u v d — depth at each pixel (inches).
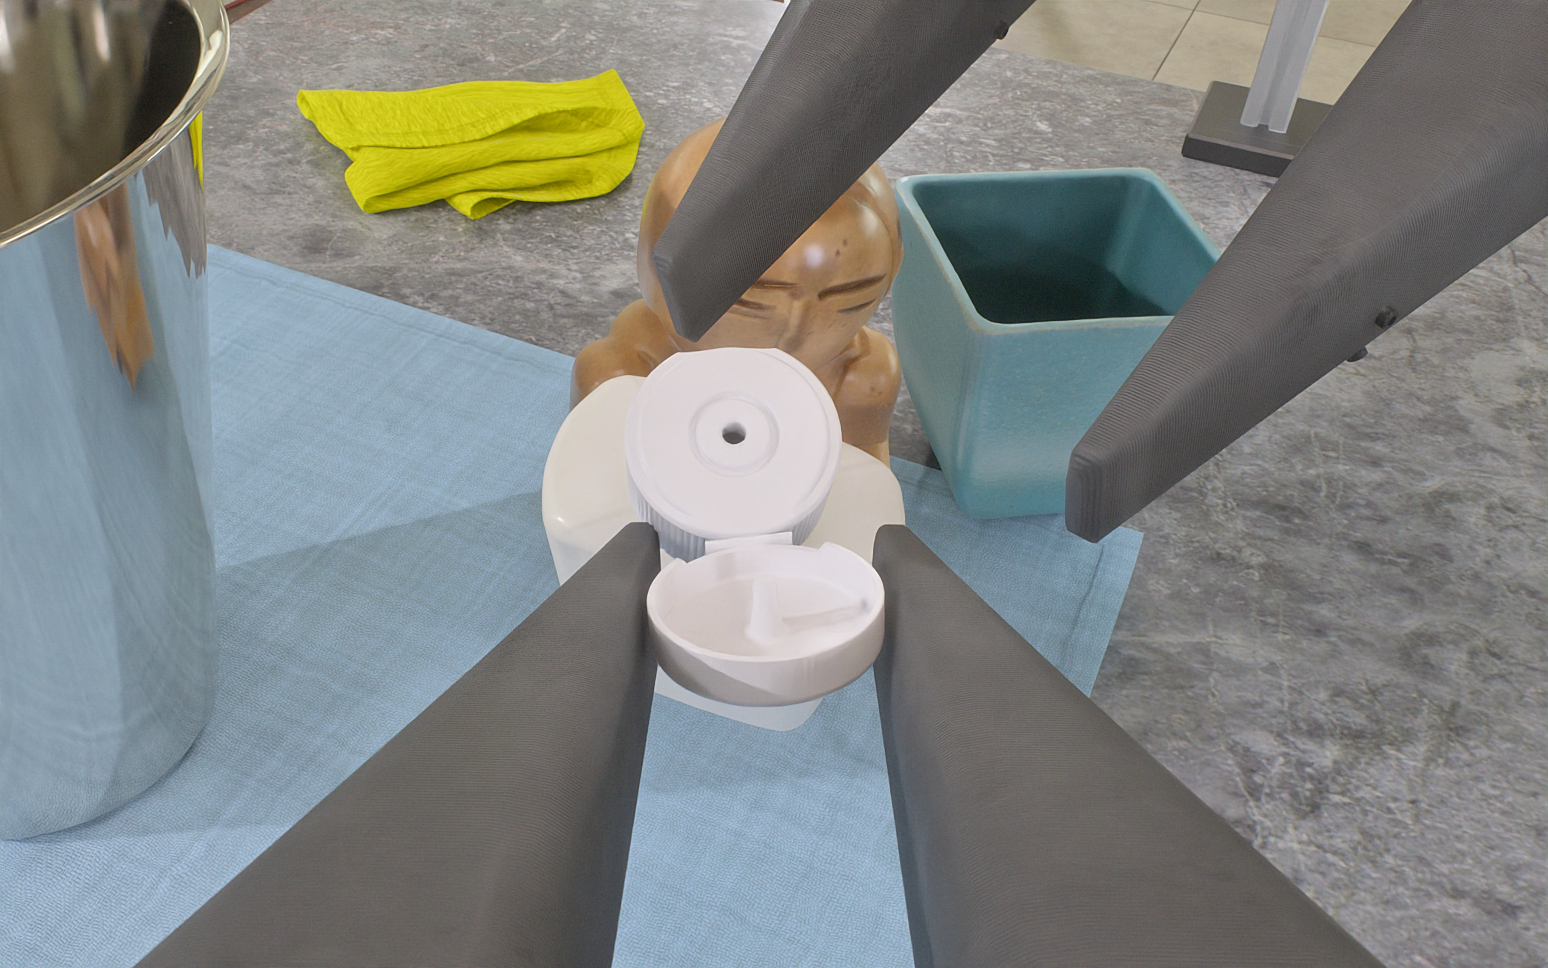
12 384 9.56
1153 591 16.82
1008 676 4.38
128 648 12.53
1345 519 17.79
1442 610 16.65
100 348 10.10
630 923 13.42
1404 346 20.54
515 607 16.43
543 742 3.98
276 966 2.98
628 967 13.09
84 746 12.99
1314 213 5.98
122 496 11.26
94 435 10.54
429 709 4.22
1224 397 5.89
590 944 3.64
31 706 12.10
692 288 7.00
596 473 6.44
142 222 9.95
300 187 23.46
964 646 4.61
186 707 14.14
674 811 14.37
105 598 11.82
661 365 5.82
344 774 14.65
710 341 12.56
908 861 4.34
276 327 20.45
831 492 6.41
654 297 12.68
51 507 10.61
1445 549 17.41
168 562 12.46
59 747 12.77
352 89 26.07
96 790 13.64
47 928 13.31
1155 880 3.27
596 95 25.89
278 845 3.49
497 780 3.76
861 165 7.77
